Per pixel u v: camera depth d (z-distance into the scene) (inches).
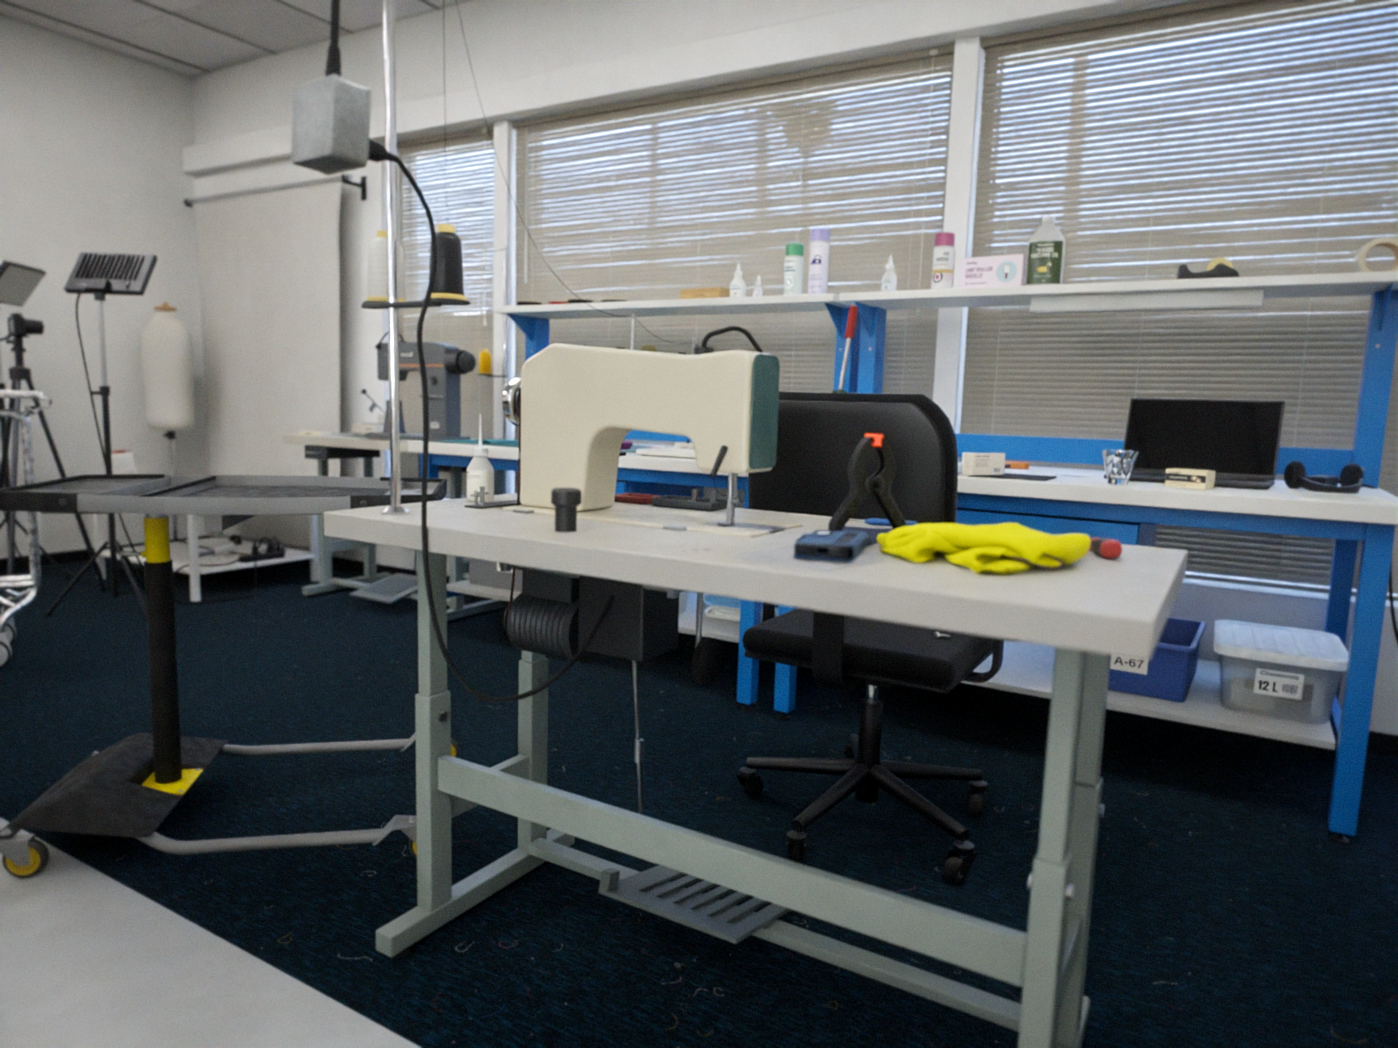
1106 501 87.64
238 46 188.70
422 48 170.38
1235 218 108.37
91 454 196.95
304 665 126.14
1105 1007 58.09
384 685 118.46
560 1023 55.05
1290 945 65.62
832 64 131.26
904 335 130.34
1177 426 102.25
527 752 70.86
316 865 72.66
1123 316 115.41
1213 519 84.63
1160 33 110.63
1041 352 121.05
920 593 37.97
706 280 146.02
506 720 106.88
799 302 121.80
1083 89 115.36
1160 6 109.71
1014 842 80.17
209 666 124.36
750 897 69.86
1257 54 105.89
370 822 80.27
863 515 69.23
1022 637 36.00
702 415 54.31
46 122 184.09
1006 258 111.49
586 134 155.14
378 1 164.81
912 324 129.50
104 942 61.72
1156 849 79.67
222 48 190.07
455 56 166.40
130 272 148.77
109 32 183.35
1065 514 91.27
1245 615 110.25
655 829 52.96
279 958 60.56
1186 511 85.71
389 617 155.05
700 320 147.07
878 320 124.40
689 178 145.66
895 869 74.81
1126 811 87.20
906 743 103.36
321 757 94.32
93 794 71.40
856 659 72.89
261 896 67.95
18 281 169.47
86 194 191.49
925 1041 54.44
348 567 195.29
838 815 84.46
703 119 143.60
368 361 186.18
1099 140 115.03
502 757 95.77
